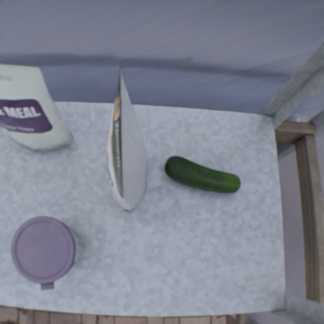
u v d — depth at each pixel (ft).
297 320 1.278
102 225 1.568
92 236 1.544
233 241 1.611
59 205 1.576
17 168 1.613
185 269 1.539
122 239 1.556
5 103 1.136
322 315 1.172
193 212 1.641
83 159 1.671
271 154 1.803
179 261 1.549
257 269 1.573
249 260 1.585
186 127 1.799
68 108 1.761
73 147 1.687
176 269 1.534
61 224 1.252
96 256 1.513
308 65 1.313
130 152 1.013
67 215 1.564
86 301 1.433
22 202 1.557
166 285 1.503
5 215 1.522
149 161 1.708
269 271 1.575
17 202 1.553
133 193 1.129
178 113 1.823
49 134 1.439
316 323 1.197
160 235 1.583
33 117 1.244
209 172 1.578
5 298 1.384
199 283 1.522
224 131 1.818
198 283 1.521
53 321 5.151
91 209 1.588
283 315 1.396
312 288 2.373
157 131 1.771
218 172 1.597
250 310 1.497
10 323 5.030
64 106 1.763
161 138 1.760
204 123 1.820
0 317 5.034
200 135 1.792
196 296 1.498
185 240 1.588
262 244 1.621
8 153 1.634
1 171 1.596
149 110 1.810
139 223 1.592
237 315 4.208
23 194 1.571
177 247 1.572
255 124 1.858
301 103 1.518
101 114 1.770
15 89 1.065
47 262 1.200
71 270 1.475
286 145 3.324
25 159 1.634
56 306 1.406
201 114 1.838
